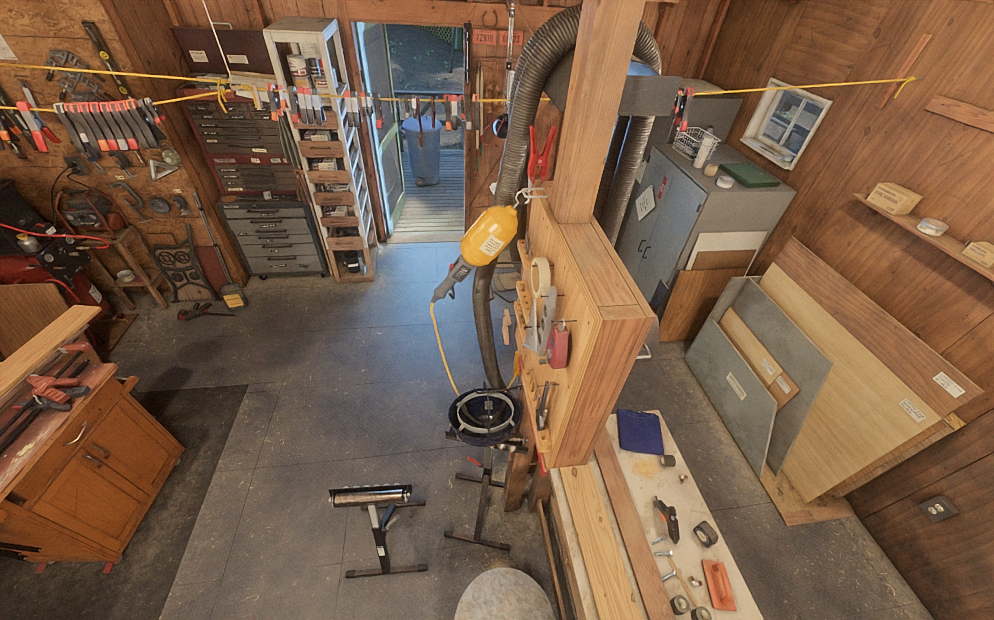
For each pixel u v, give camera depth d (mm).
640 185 3520
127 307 3377
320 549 2181
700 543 1521
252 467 2488
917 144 2063
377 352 3227
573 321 841
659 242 3270
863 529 2429
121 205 3026
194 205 3106
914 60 2049
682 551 1497
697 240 2913
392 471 2521
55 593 1974
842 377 2243
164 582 2033
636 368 3264
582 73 783
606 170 1295
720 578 1424
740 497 2530
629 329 780
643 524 1559
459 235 4561
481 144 3853
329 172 3068
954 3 1887
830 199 2533
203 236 3295
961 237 1910
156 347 3133
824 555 2309
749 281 2751
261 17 2912
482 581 1687
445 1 3000
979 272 1751
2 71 2384
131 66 2455
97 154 2726
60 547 1869
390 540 2234
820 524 2436
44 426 1692
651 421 1880
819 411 2385
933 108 1974
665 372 3251
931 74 1989
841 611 2112
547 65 984
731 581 1434
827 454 2346
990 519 1865
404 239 4435
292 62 2663
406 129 4889
